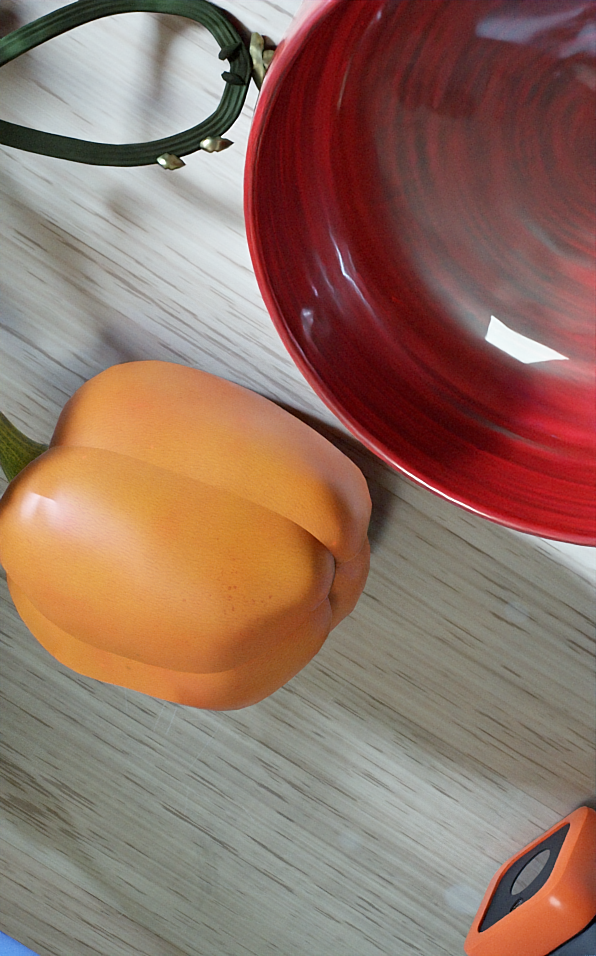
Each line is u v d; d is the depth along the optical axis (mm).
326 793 718
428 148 580
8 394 676
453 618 671
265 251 560
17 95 625
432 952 739
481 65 566
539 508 581
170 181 625
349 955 751
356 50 566
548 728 681
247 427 616
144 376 627
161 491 601
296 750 713
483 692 681
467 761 696
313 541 607
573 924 665
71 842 761
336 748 708
